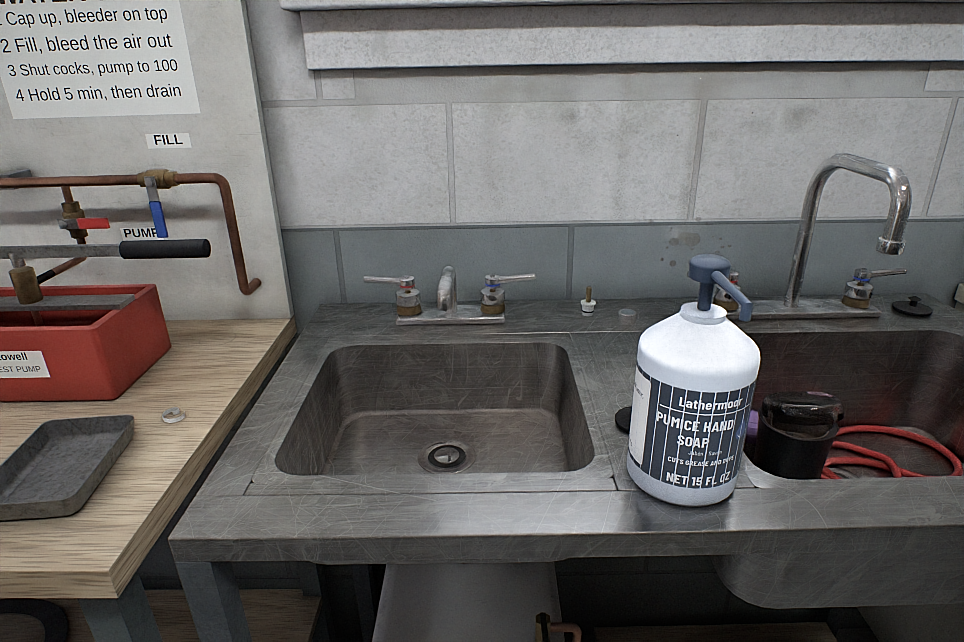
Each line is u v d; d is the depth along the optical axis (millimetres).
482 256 1054
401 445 881
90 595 556
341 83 937
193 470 707
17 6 864
